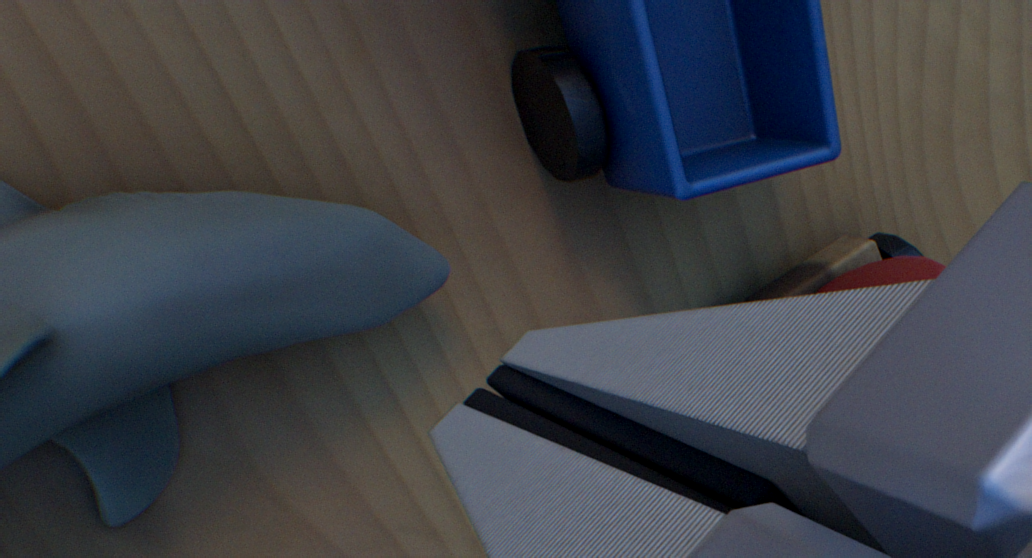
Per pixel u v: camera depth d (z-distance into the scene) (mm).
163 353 185
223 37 200
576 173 228
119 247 178
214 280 186
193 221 186
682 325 61
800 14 218
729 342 56
